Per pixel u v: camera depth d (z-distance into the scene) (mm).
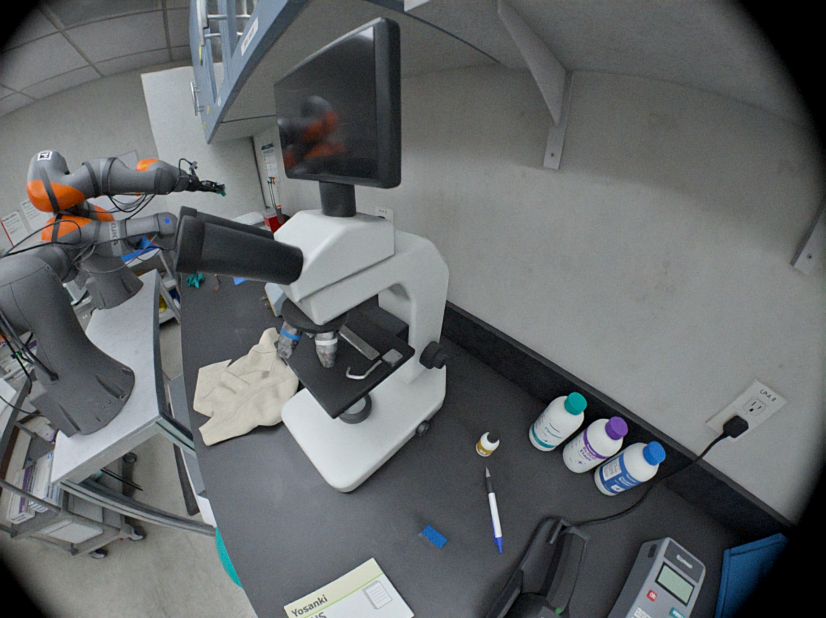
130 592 383
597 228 275
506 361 485
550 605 134
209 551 678
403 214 585
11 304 165
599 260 290
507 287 445
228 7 206
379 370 279
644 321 259
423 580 221
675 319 219
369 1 129
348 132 143
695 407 208
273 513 292
